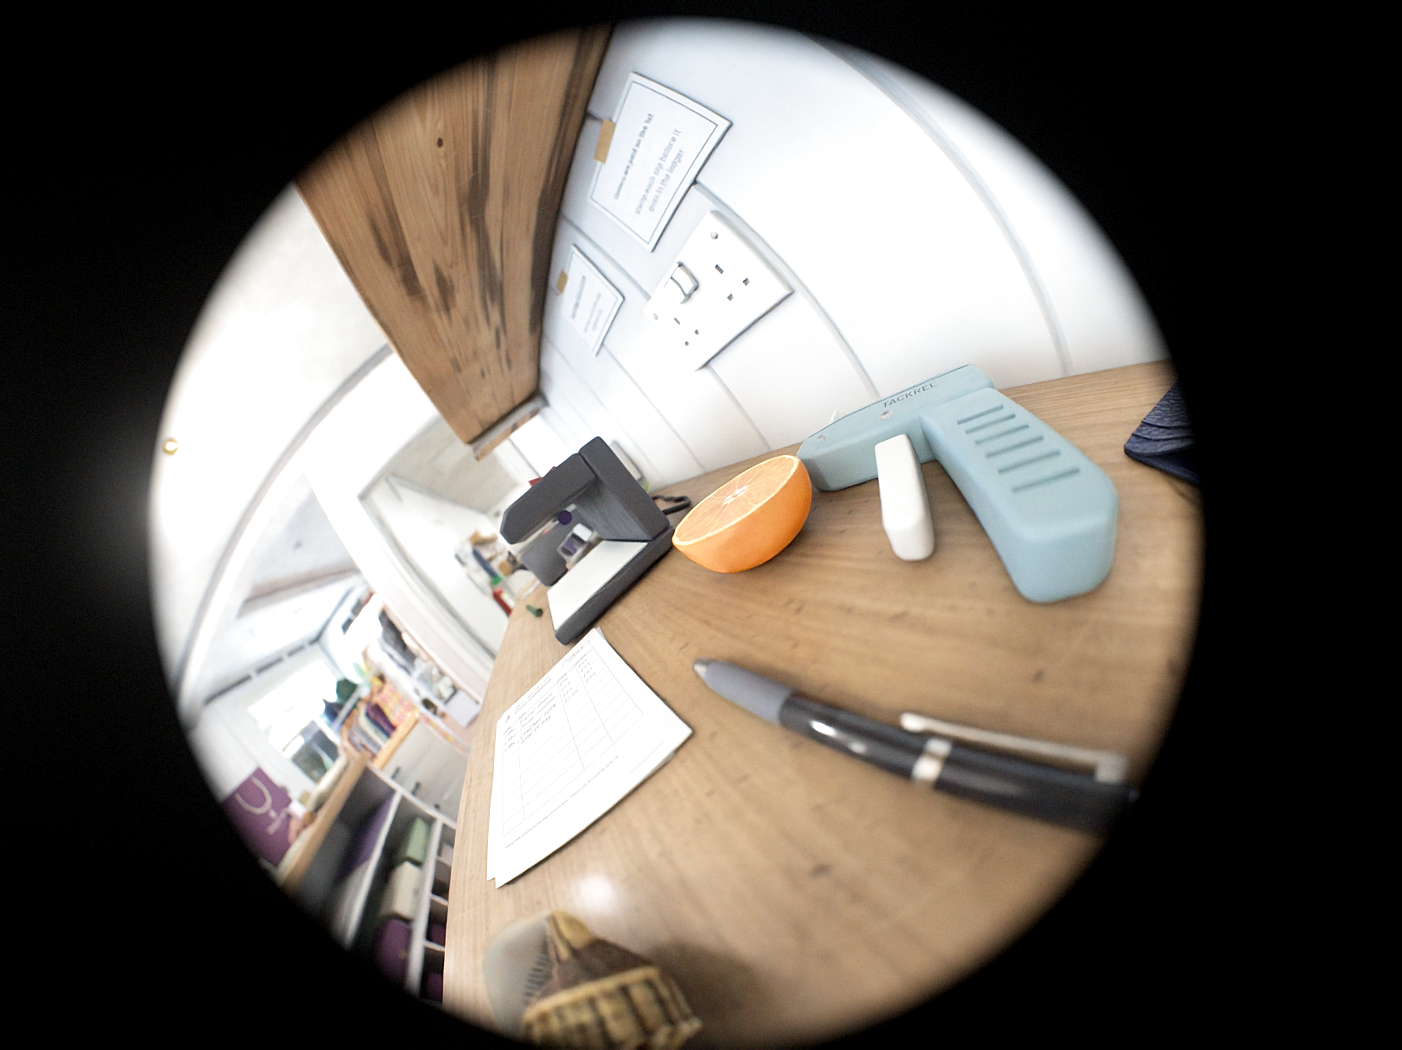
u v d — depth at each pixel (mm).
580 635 237
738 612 134
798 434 276
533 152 114
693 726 96
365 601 3711
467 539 3969
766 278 168
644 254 222
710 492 334
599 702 138
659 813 71
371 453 1407
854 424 141
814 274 150
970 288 84
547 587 552
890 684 63
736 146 92
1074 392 57
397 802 616
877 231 97
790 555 143
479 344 369
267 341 452
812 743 65
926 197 61
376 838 412
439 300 226
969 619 58
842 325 167
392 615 1540
